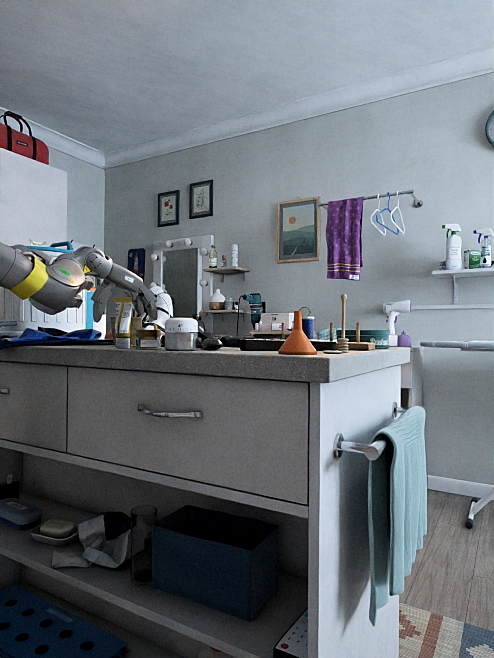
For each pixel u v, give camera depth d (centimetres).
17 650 114.4
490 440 261.1
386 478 84.2
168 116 342.6
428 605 157.7
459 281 270.2
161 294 288.2
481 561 188.7
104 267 95.2
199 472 80.4
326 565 71.4
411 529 84.7
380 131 295.0
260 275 339.4
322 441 69.7
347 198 305.8
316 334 312.9
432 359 277.4
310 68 278.8
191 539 89.7
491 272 246.5
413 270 283.6
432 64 271.5
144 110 333.7
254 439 74.8
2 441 110.6
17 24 241.2
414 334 282.9
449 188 273.6
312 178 318.9
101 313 99.3
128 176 409.9
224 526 101.7
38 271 74.8
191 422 81.5
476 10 227.7
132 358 86.6
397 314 266.0
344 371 72.3
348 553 81.1
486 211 263.3
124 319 93.3
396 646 115.5
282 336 106.2
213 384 79.1
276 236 332.9
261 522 97.4
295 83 295.7
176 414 79.9
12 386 109.0
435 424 276.2
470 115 268.1
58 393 100.3
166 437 84.4
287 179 328.8
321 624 69.7
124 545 101.6
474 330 265.9
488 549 199.3
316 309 316.3
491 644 137.5
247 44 256.2
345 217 275.6
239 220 349.3
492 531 217.6
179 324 84.2
